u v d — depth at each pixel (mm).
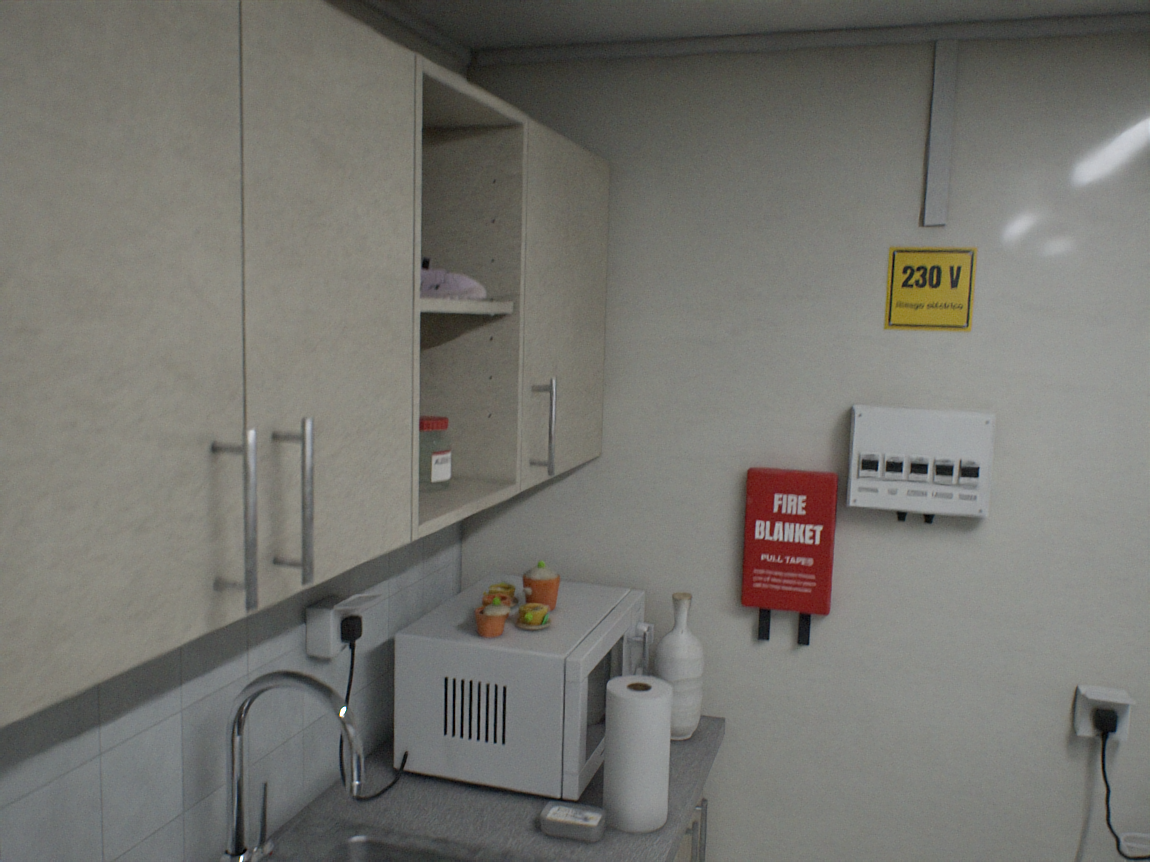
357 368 1144
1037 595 1921
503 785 1763
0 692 702
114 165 773
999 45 1843
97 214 759
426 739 1800
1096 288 1836
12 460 699
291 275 1008
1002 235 1874
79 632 768
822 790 2088
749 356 2040
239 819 1395
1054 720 1935
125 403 799
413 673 1794
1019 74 1838
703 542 2110
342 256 1098
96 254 761
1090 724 1870
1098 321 1840
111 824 1269
